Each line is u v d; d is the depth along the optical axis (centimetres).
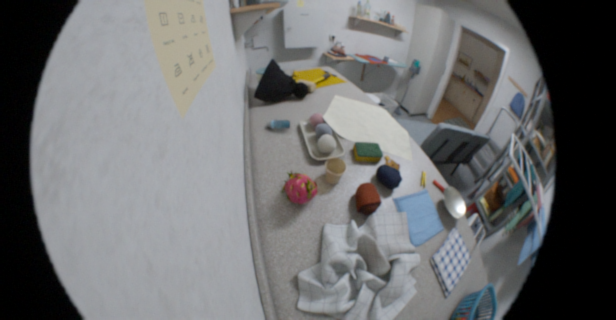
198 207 13.7
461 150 95.8
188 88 14.8
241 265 20.3
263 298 21.6
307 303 22.7
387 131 58.8
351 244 29.8
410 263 22.6
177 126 12.3
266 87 66.8
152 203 7.2
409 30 148.1
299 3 118.8
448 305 12.6
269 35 142.6
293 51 163.6
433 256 24.2
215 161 22.0
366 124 61.8
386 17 129.8
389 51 177.8
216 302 9.5
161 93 9.5
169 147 10.6
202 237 12.6
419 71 172.7
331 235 31.7
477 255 18.0
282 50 159.9
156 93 8.8
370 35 157.4
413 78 190.6
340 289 22.5
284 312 22.0
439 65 147.6
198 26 16.1
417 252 27.1
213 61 25.1
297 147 53.7
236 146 39.2
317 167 47.7
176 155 11.6
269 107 72.3
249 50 150.4
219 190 21.1
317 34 139.1
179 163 11.9
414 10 118.7
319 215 37.5
